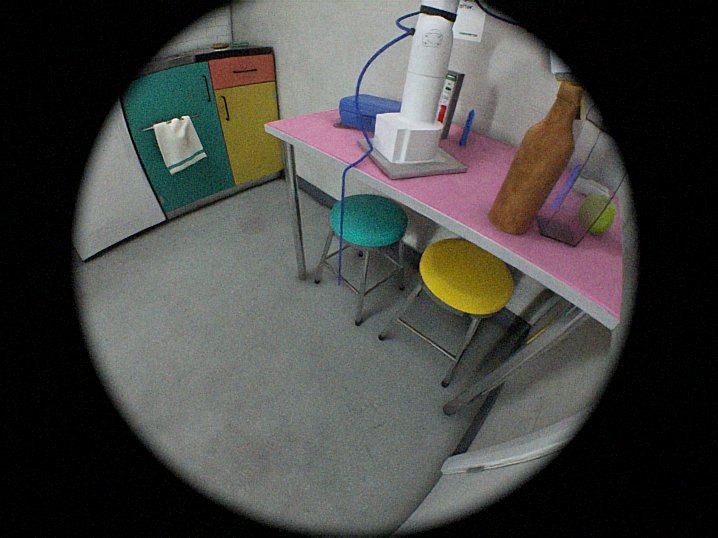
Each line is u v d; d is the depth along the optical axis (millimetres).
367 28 901
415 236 1279
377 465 726
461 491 502
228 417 788
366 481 692
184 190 1420
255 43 1414
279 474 686
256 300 1138
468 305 671
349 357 983
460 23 679
